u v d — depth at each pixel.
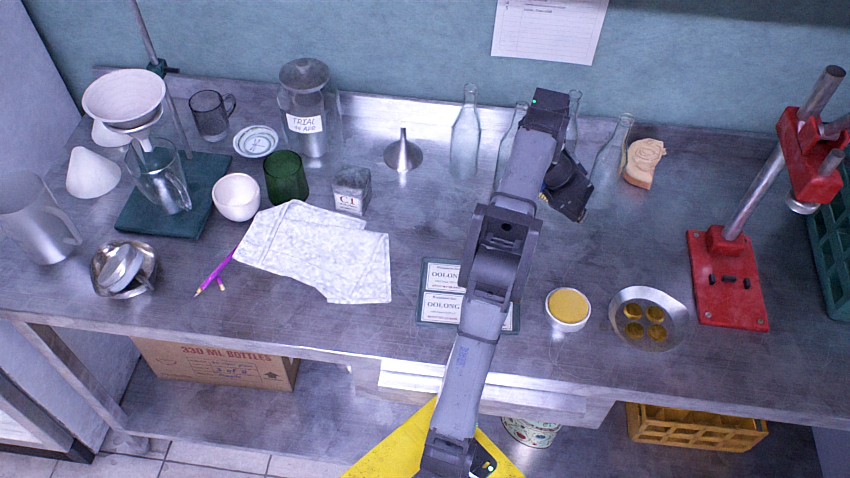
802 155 0.943
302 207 1.308
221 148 1.414
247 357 1.650
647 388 1.092
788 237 1.287
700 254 1.242
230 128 1.451
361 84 1.426
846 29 1.172
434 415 0.886
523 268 0.823
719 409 1.098
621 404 1.793
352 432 1.736
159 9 1.342
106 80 1.118
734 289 1.195
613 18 1.218
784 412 1.076
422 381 1.148
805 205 0.952
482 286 0.849
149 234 1.271
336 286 1.189
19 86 1.370
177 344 1.630
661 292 1.186
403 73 1.387
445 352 1.127
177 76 1.463
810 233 1.278
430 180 1.366
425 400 1.250
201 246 1.256
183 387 1.806
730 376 1.107
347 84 1.431
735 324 1.152
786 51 1.223
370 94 1.435
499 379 1.122
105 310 1.168
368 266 1.223
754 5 1.160
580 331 1.155
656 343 1.141
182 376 1.785
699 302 1.178
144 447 1.865
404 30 1.301
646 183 1.338
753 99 1.318
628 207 1.328
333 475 1.865
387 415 1.766
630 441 1.731
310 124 1.272
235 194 1.307
